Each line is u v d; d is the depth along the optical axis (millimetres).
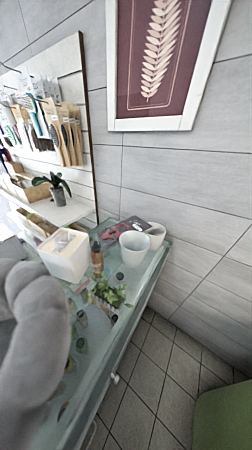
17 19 578
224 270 584
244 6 269
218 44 309
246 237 471
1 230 1411
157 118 436
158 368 879
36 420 164
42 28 533
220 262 577
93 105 566
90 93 548
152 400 770
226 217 477
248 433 413
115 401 763
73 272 408
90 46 465
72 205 930
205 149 418
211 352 953
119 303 377
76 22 454
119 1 364
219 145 394
